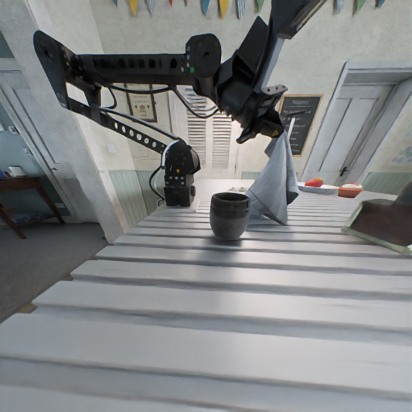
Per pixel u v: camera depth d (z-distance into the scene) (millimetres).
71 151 903
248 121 197
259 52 179
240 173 1437
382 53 967
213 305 100
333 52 972
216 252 164
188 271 133
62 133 848
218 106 245
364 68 1000
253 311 96
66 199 1685
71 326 86
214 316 94
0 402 58
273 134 215
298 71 1029
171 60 222
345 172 1555
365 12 876
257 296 107
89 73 249
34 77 712
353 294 117
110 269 135
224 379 67
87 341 79
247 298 106
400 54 967
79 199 1707
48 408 57
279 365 70
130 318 99
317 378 65
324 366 69
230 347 77
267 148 261
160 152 294
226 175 1473
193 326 94
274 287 119
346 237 204
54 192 1652
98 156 968
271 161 219
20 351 74
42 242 1374
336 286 117
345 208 360
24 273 969
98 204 1118
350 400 64
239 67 200
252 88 194
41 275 953
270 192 215
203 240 191
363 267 141
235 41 960
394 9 866
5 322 88
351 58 985
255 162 1389
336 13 882
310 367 69
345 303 102
